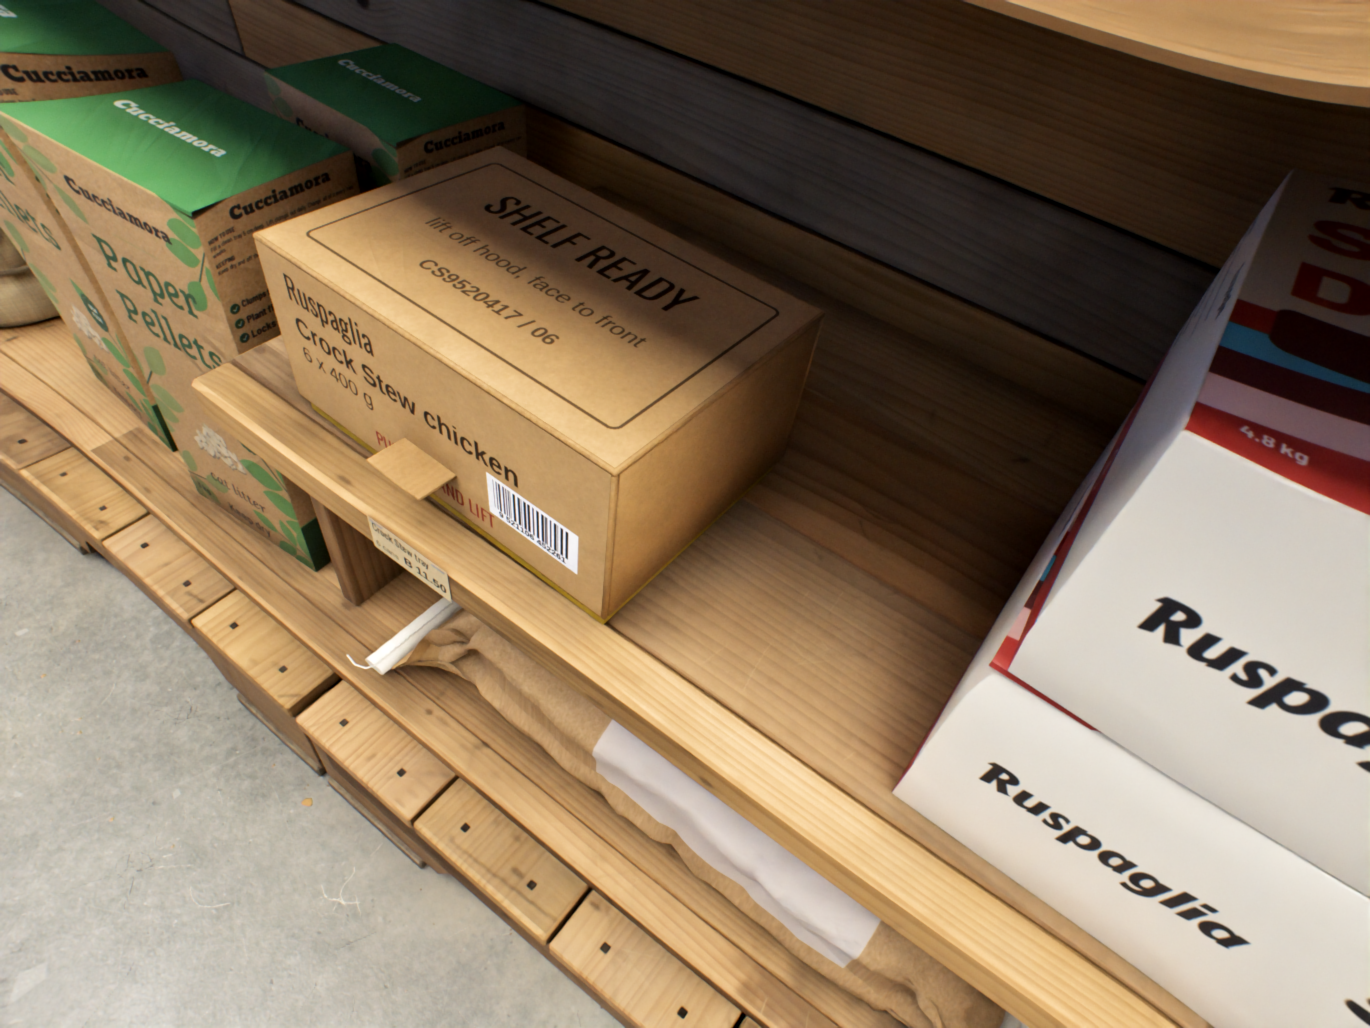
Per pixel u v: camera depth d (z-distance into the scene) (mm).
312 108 614
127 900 679
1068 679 262
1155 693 243
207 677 823
